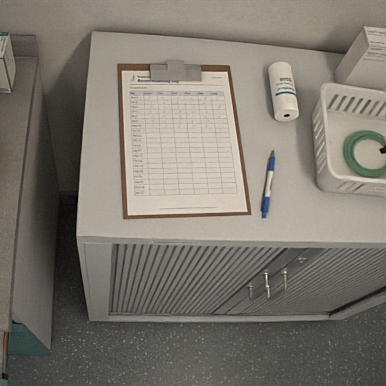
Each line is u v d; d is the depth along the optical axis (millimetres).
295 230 944
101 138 955
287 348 1857
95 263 1044
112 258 1107
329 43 1122
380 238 965
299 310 1782
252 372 1805
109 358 1750
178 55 1054
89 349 1751
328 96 1002
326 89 981
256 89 1051
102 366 1735
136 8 1013
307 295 1537
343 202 982
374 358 1888
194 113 1002
